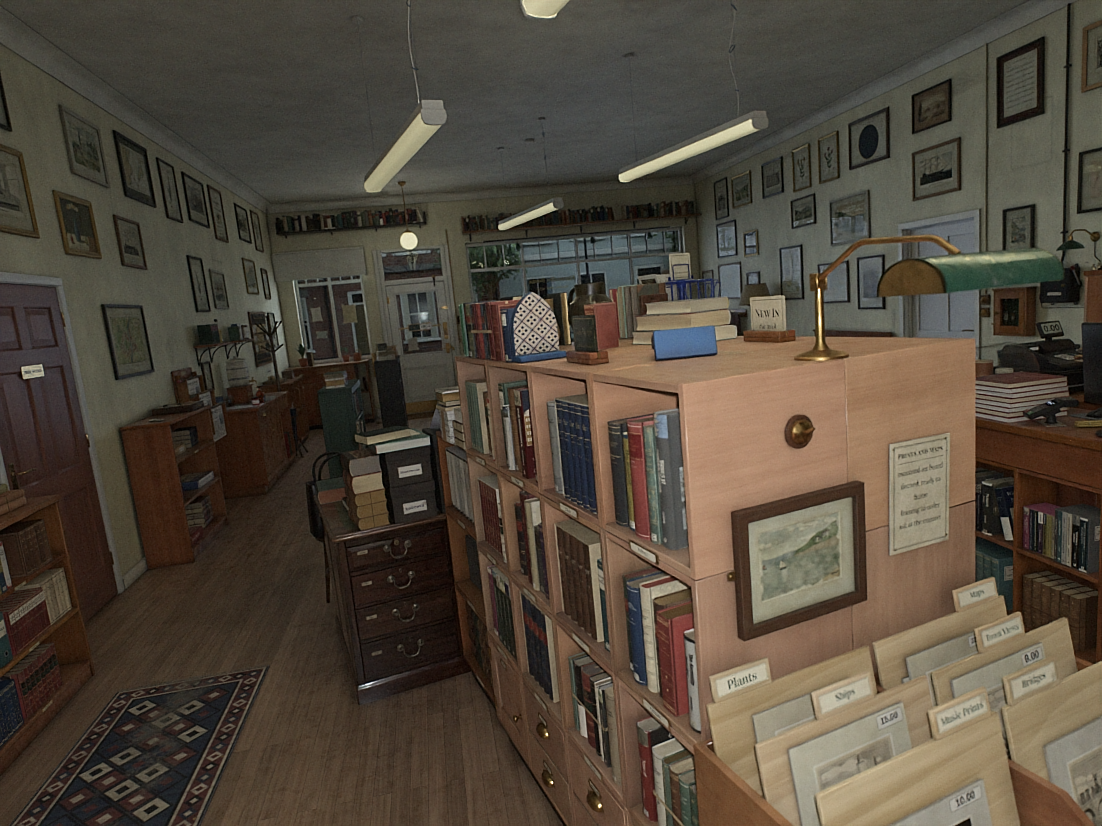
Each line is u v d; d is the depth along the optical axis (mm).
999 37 5711
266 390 9161
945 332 6821
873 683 1344
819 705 1140
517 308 1933
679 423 1309
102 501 4577
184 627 4022
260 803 2466
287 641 3717
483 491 2489
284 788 2534
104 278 5032
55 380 4217
